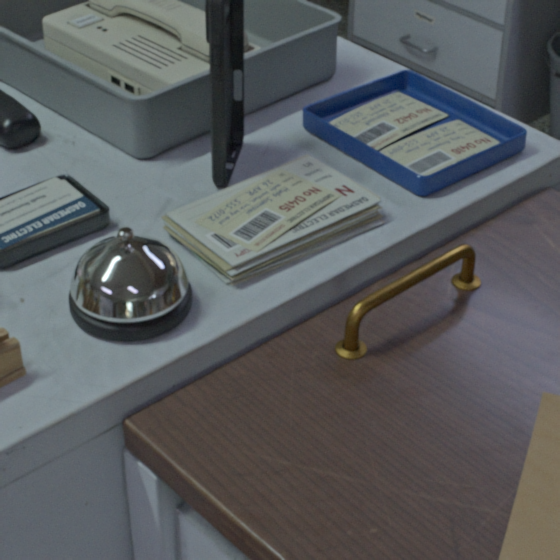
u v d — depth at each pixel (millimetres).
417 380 776
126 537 815
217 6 831
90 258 775
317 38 1046
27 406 720
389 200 918
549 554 651
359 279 860
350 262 849
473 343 807
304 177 909
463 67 2884
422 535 665
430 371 783
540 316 833
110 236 873
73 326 786
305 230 849
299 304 824
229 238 839
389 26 3027
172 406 752
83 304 768
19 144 971
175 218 860
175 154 972
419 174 912
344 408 753
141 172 948
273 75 1025
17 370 739
